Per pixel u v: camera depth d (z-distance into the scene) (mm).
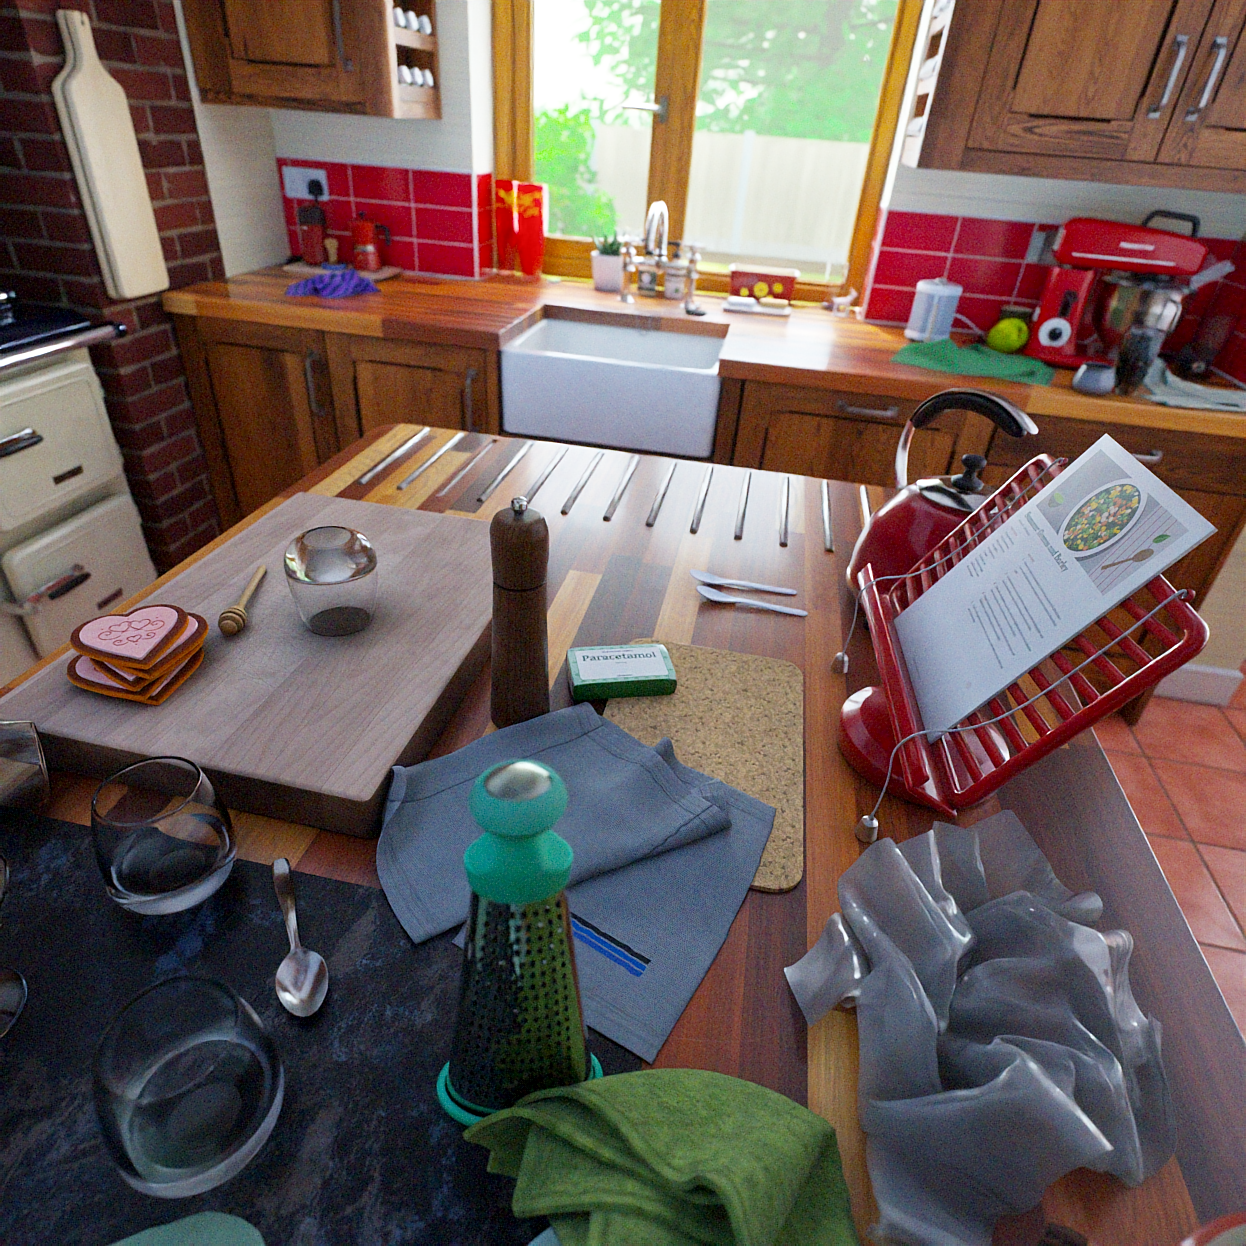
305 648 736
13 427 1772
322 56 2054
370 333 2081
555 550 1028
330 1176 416
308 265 2542
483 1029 400
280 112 2459
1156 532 540
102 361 2048
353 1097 449
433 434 1361
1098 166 1854
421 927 537
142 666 638
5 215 1890
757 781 682
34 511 1858
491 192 2590
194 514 2418
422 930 534
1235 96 1742
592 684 752
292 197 2580
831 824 651
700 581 983
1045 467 708
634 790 637
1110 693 499
